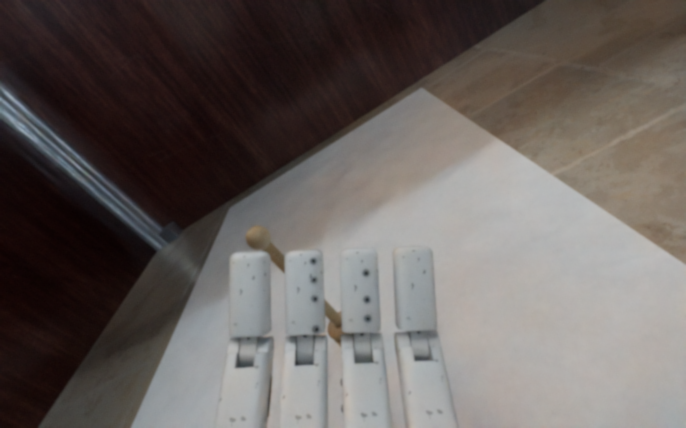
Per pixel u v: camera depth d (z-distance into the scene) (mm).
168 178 624
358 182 399
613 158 218
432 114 428
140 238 650
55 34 497
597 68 303
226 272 414
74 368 444
